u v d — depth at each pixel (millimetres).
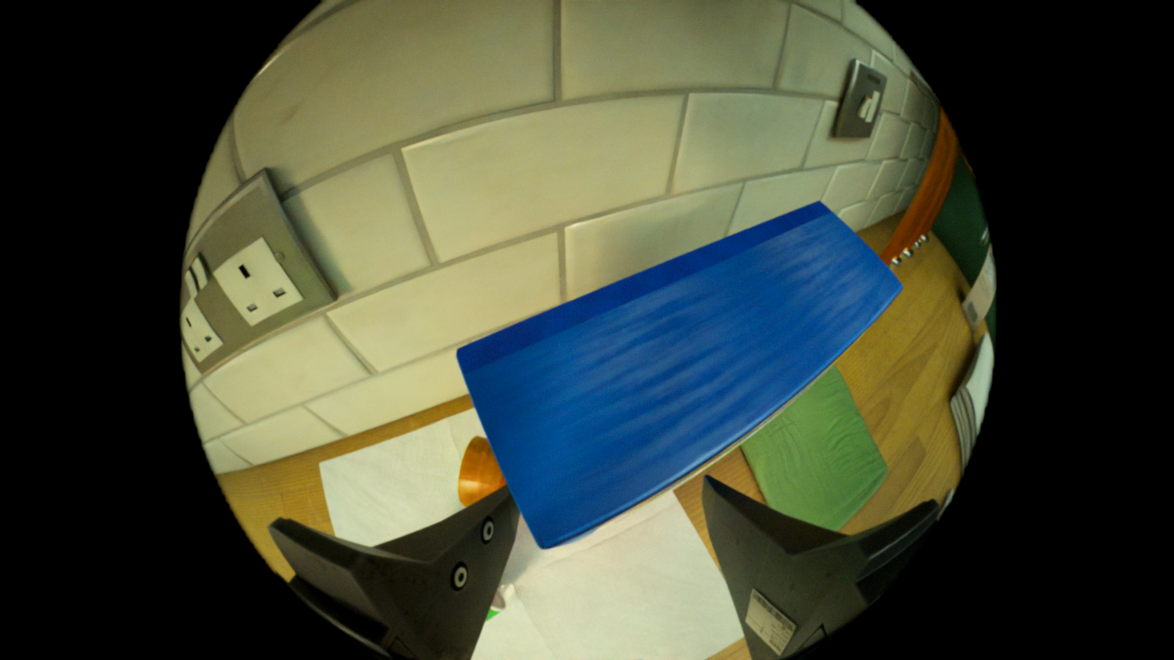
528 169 170
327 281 152
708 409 86
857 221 438
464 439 284
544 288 248
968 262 425
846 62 183
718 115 191
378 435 280
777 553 59
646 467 78
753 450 277
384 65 99
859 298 107
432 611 52
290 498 226
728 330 100
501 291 231
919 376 318
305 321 168
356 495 243
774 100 196
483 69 121
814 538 57
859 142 278
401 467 264
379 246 161
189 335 95
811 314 103
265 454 227
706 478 106
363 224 148
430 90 118
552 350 96
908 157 374
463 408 302
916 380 315
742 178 248
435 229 171
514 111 144
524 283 235
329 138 108
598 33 127
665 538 240
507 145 155
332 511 229
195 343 103
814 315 103
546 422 84
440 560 61
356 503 239
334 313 175
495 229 190
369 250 160
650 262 279
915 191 512
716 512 93
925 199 300
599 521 71
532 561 228
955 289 420
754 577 66
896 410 295
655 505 256
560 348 96
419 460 270
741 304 106
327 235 140
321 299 152
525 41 118
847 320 102
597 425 84
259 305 129
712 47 150
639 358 95
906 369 326
